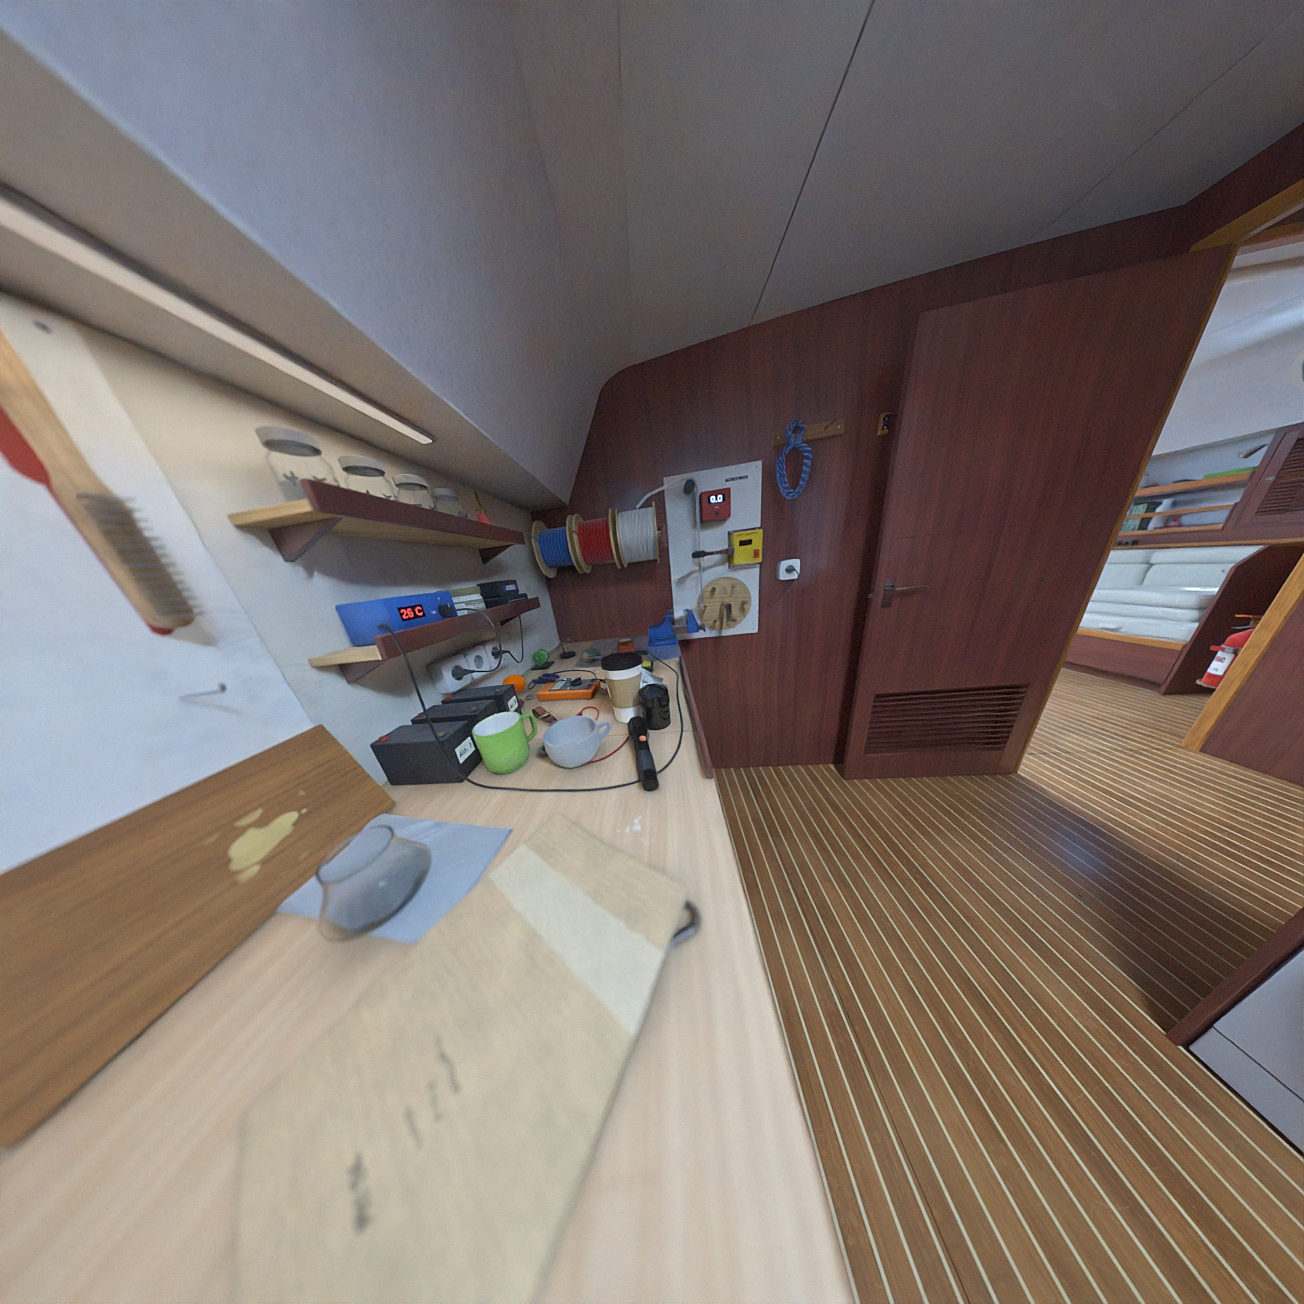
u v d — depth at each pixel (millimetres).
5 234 212
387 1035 211
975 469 944
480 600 667
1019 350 837
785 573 1193
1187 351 808
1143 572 2081
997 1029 674
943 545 1028
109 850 247
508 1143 164
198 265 245
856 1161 551
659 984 222
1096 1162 523
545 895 292
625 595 1329
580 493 1195
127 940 239
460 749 489
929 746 1461
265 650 370
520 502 1077
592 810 395
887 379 984
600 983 221
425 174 326
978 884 949
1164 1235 465
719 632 1337
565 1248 139
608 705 702
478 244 415
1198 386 1720
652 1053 191
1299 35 521
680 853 320
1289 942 495
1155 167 698
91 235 218
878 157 588
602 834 356
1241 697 1219
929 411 903
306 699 417
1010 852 1028
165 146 190
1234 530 1769
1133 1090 583
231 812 311
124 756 269
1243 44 521
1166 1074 595
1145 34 490
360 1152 168
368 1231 146
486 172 387
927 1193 517
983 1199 506
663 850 326
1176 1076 591
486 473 766
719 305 861
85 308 265
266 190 232
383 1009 225
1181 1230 467
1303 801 1065
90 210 206
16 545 231
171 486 317
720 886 283
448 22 295
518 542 829
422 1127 173
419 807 445
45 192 195
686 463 1123
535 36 370
